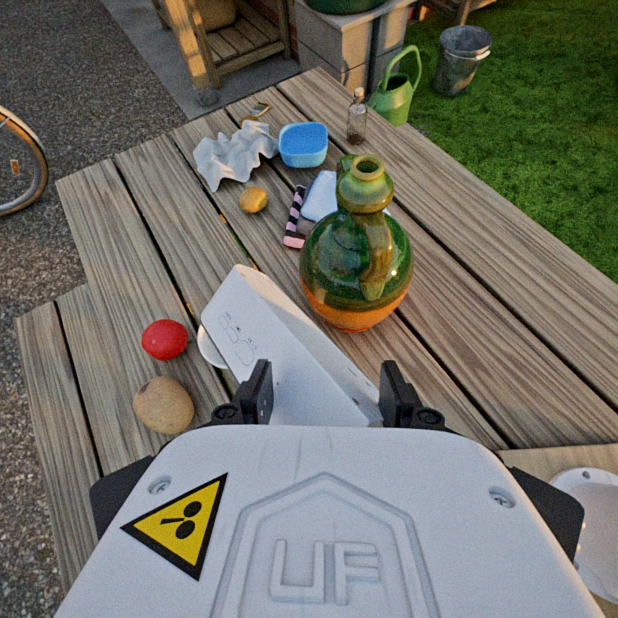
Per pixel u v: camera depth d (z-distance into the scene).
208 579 0.054
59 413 0.753
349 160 0.304
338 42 1.617
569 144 1.635
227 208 0.601
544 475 0.361
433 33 2.166
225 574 0.055
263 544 0.060
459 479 0.073
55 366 0.808
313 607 0.050
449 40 1.796
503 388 0.421
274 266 0.534
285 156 0.596
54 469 0.698
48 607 0.950
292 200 0.598
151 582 0.054
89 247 0.583
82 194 0.648
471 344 0.450
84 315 0.869
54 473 0.695
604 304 0.461
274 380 0.174
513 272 0.495
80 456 0.706
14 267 1.546
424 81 1.964
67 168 1.848
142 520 0.065
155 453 0.417
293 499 0.068
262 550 0.059
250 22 2.185
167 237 0.580
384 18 1.615
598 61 1.924
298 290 0.510
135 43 2.447
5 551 1.022
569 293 0.472
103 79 2.254
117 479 0.101
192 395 0.447
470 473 0.075
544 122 1.722
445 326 0.465
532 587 0.053
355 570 0.054
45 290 1.471
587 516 0.303
